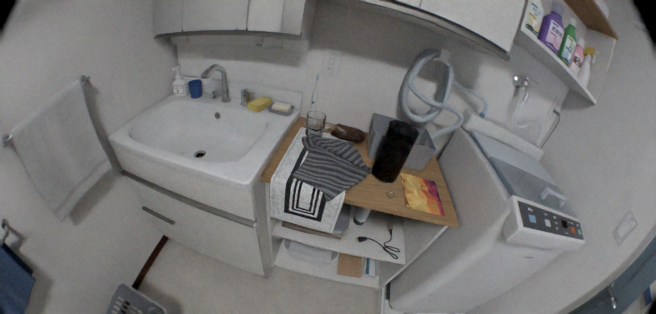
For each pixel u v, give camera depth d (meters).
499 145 0.671
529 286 0.612
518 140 0.690
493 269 0.544
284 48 0.741
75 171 0.389
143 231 0.890
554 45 0.362
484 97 0.663
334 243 0.918
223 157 0.833
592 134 0.397
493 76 0.664
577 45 0.320
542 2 0.348
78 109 0.357
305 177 0.635
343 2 0.543
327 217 0.682
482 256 0.501
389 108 0.881
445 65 0.658
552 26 0.324
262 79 0.889
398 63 0.747
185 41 0.748
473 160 0.630
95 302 0.470
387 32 0.677
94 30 0.323
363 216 0.961
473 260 0.526
